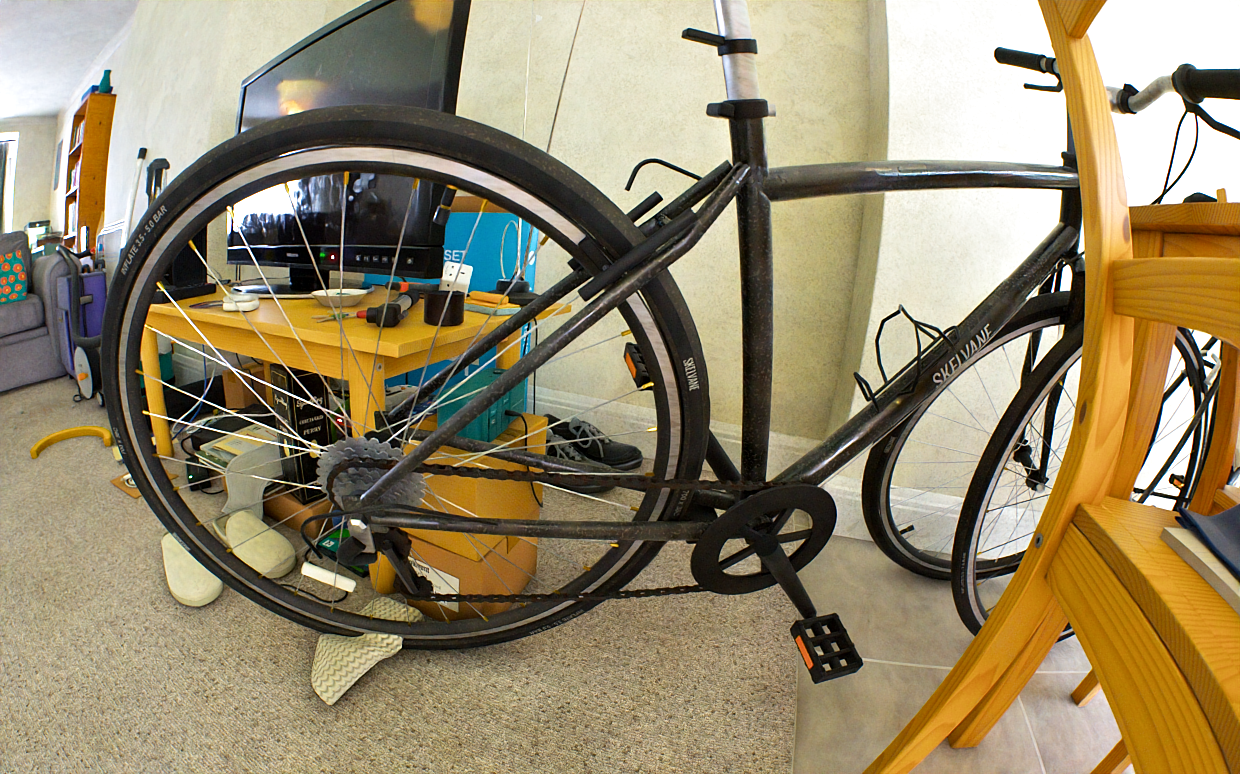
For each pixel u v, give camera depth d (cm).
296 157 30.5
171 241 31.3
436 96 69.8
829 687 60.0
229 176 30.6
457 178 33.7
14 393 118.4
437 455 61.3
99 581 55.3
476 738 50.4
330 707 50.1
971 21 63.5
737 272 121.4
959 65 68.8
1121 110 28.5
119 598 54.0
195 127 121.4
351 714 50.0
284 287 92.0
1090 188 21.1
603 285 36.0
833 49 95.7
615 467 128.9
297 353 68.9
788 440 126.4
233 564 51.9
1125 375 22.0
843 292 112.9
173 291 82.1
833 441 54.1
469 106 134.1
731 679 63.0
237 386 134.9
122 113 145.6
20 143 242.9
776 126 107.6
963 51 67.2
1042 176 37.0
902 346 91.0
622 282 36.1
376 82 77.1
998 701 40.4
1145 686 10.9
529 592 80.5
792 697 58.8
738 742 51.6
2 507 58.4
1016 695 39.4
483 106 132.6
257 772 37.1
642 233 39.0
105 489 81.5
